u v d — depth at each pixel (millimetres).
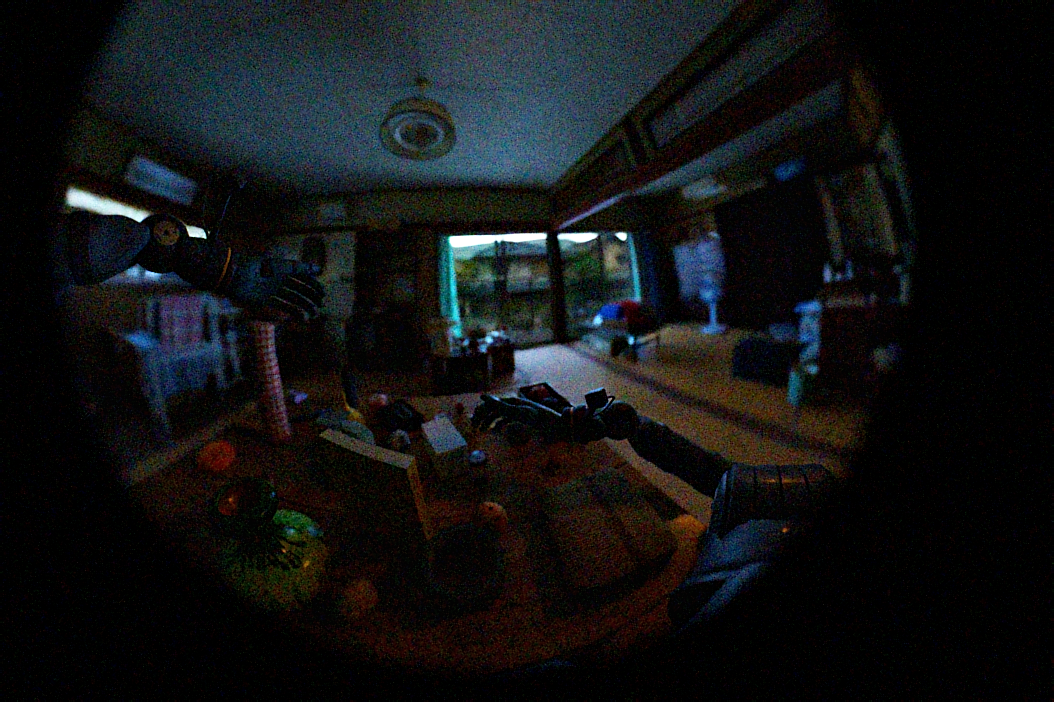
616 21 669
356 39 752
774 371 541
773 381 526
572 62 1005
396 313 2272
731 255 1729
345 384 437
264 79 754
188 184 1052
